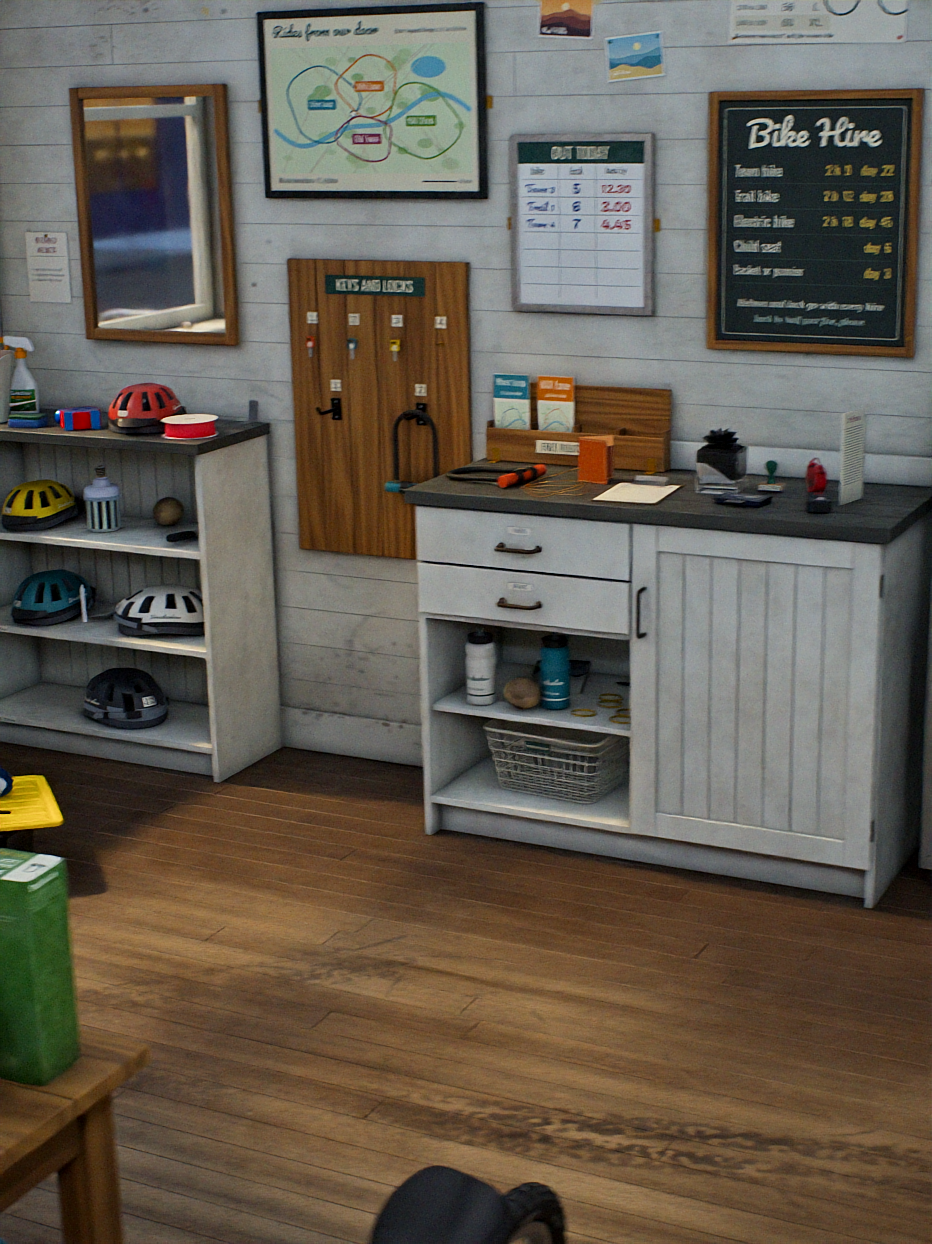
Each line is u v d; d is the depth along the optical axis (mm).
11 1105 2235
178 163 5320
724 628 4440
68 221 5552
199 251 5360
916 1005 3992
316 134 5105
